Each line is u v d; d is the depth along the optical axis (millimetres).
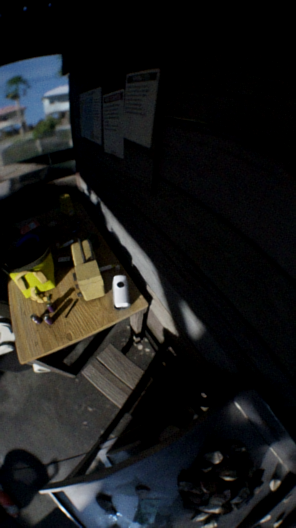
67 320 767
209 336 575
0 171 1089
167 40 172
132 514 171
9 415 854
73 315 787
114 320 792
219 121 244
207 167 328
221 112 228
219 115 235
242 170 263
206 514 146
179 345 848
